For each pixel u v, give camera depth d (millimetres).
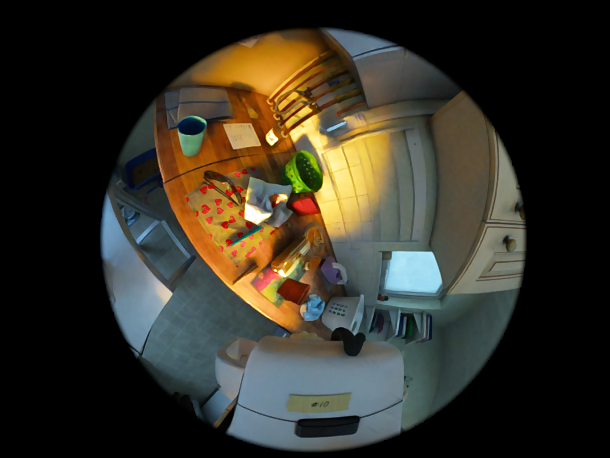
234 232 280
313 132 384
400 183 348
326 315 682
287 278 452
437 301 586
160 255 356
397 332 632
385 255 618
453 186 147
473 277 98
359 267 787
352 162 406
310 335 141
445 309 469
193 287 588
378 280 741
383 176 373
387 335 933
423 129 154
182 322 398
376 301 928
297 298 341
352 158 394
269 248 387
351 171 436
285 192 363
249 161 293
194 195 173
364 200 490
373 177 377
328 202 605
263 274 360
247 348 75
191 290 565
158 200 311
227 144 213
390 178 361
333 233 726
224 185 240
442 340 446
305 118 302
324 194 586
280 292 393
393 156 282
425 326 512
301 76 164
